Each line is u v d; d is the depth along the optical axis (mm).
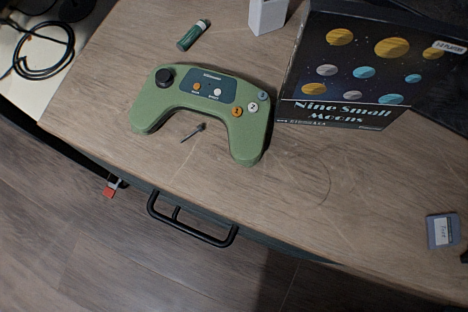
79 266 783
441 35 185
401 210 337
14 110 351
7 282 749
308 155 355
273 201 338
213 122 363
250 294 780
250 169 348
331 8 185
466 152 362
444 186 347
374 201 340
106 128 358
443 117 363
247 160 326
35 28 511
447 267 316
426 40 194
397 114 315
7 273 757
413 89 261
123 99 370
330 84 271
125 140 354
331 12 184
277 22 390
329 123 355
